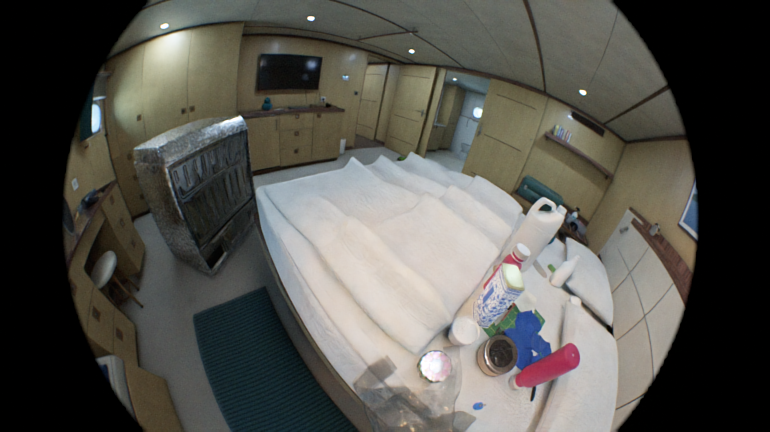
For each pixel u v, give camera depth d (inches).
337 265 22.05
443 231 31.71
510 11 20.09
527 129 81.72
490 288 18.90
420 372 13.63
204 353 22.90
